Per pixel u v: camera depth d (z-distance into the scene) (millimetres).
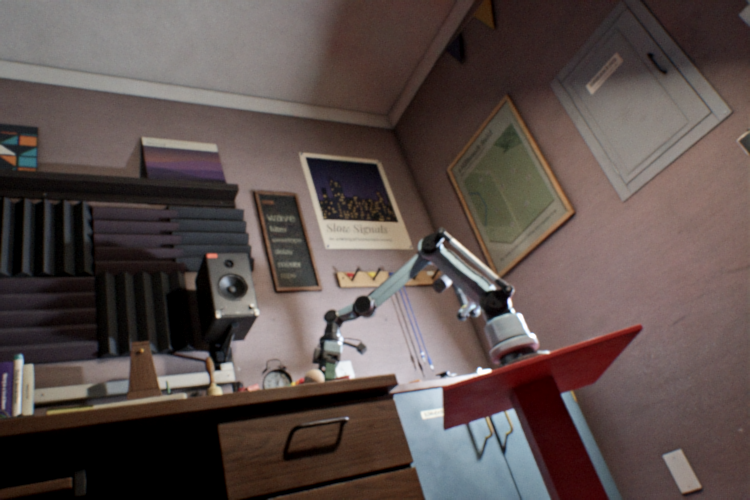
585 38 2021
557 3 2133
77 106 2316
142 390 1605
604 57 1946
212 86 2617
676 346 1721
